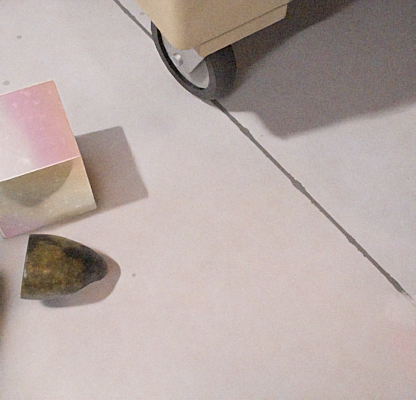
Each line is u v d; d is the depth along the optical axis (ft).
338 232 2.278
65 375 2.023
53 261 2.000
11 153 2.038
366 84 2.617
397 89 2.604
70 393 1.995
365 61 2.679
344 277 2.192
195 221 2.299
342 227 2.288
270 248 2.246
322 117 2.532
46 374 2.024
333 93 2.593
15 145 2.053
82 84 2.613
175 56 2.388
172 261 2.220
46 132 2.079
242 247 2.248
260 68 2.658
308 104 2.565
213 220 2.301
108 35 2.748
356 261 2.222
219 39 1.983
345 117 2.533
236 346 2.071
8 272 2.198
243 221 2.299
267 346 2.071
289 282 2.183
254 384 2.011
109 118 2.527
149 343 2.075
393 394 1.996
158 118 2.528
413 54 2.699
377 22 2.791
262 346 2.071
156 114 2.538
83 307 2.136
